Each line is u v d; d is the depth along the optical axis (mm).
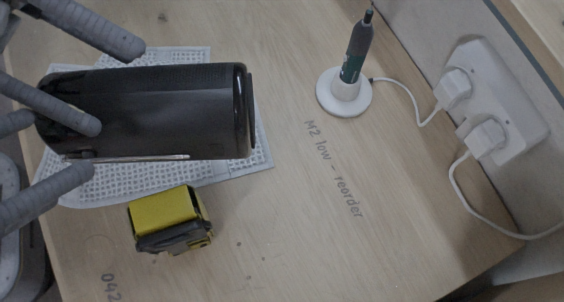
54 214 547
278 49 653
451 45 559
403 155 598
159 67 371
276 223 556
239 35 660
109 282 519
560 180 461
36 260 1238
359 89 610
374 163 592
